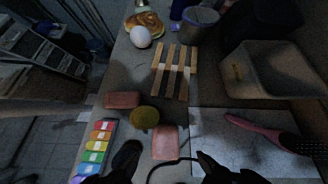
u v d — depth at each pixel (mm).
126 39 294
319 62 209
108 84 236
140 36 226
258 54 239
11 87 549
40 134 924
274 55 224
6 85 541
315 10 221
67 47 1166
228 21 287
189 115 211
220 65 260
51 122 968
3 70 574
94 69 1217
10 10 706
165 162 183
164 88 240
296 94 189
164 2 376
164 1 379
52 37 793
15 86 553
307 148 166
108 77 243
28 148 878
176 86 243
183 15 225
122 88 234
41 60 675
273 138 189
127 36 299
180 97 213
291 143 181
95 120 204
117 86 235
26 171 818
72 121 979
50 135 925
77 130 952
